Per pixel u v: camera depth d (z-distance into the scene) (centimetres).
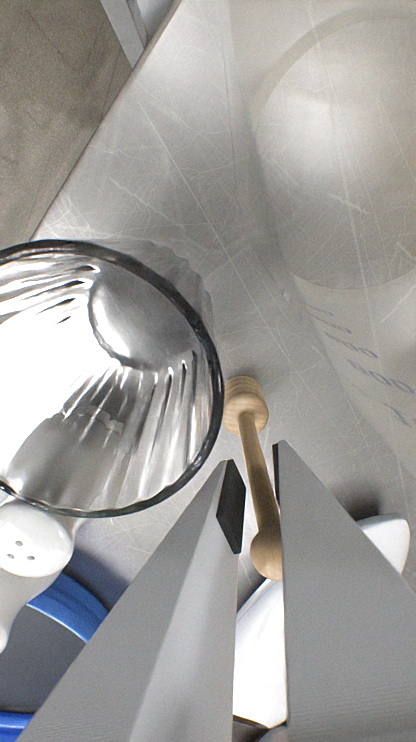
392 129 14.7
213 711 5.7
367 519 20.1
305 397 19.1
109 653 5.4
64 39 82.1
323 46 13.9
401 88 14.2
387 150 15.0
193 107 14.8
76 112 87.0
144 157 15.5
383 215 15.9
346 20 13.6
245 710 22.4
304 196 15.7
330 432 19.8
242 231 16.4
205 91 14.6
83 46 82.4
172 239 16.6
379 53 13.9
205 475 21.2
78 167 15.8
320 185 15.6
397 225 16.0
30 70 84.5
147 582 6.8
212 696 5.8
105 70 83.8
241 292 17.3
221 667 6.4
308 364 18.5
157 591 6.4
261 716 22.4
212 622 6.7
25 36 82.2
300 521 6.6
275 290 17.2
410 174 15.3
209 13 13.7
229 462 11.7
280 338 18.0
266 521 10.3
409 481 20.6
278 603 21.1
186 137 15.2
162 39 14.0
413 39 13.7
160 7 62.5
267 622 21.4
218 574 7.8
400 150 15.0
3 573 17.1
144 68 14.4
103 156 15.6
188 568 6.7
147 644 5.2
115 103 14.9
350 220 16.0
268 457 20.5
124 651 5.3
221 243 16.6
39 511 13.2
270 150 15.2
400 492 20.9
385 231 16.1
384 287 16.9
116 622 6.0
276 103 14.6
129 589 6.8
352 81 14.2
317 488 7.5
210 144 15.2
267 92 14.5
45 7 80.2
